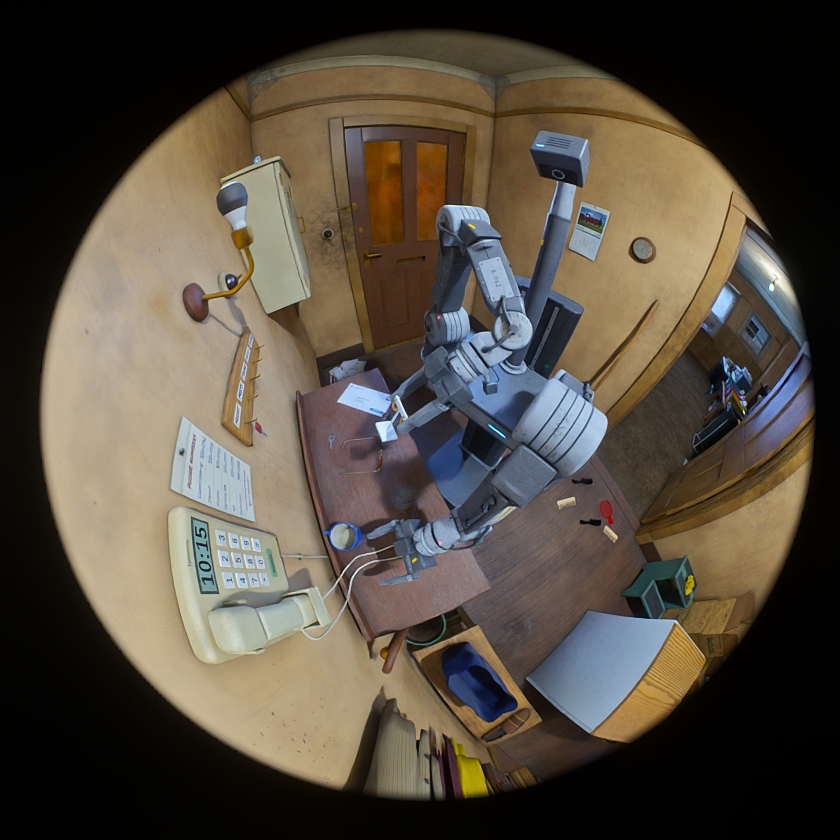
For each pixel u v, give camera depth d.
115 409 0.082
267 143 0.415
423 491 0.691
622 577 0.974
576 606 0.927
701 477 0.811
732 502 0.363
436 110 0.564
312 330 1.746
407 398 1.895
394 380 2.012
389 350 2.256
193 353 0.266
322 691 0.154
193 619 0.072
